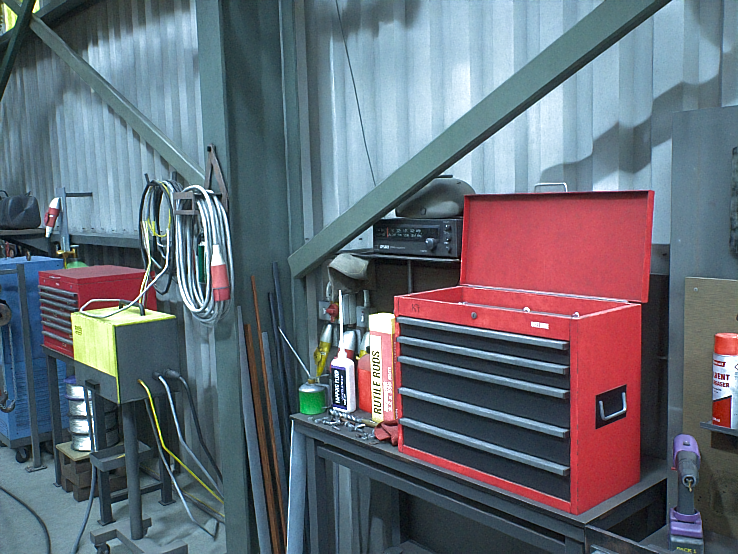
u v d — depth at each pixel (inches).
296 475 112.07
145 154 189.51
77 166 227.13
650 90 86.61
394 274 117.88
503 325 77.16
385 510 126.70
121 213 205.09
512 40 99.06
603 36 74.88
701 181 73.65
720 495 74.59
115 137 206.30
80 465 174.90
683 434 76.95
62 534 158.65
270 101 121.35
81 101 222.66
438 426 86.24
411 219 103.42
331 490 143.45
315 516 108.15
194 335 178.37
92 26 208.54
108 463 139.20
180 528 159.68
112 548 151.50
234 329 116.16
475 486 81.40
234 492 121.41
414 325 87.65
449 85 110.58
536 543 77.85
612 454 76.01
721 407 70.87
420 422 88.63
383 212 103.52
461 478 82.95
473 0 104.21
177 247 118.38
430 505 117.91
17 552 151.11
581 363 71.14
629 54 87.66
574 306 83.77
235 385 117.67
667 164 84.28
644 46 86.66
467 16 104.57
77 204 231.98
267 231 122.58
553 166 96.03
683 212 75.36
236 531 122.21
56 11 218.88
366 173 124.59
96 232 221.03
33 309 199.96
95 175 219.21
